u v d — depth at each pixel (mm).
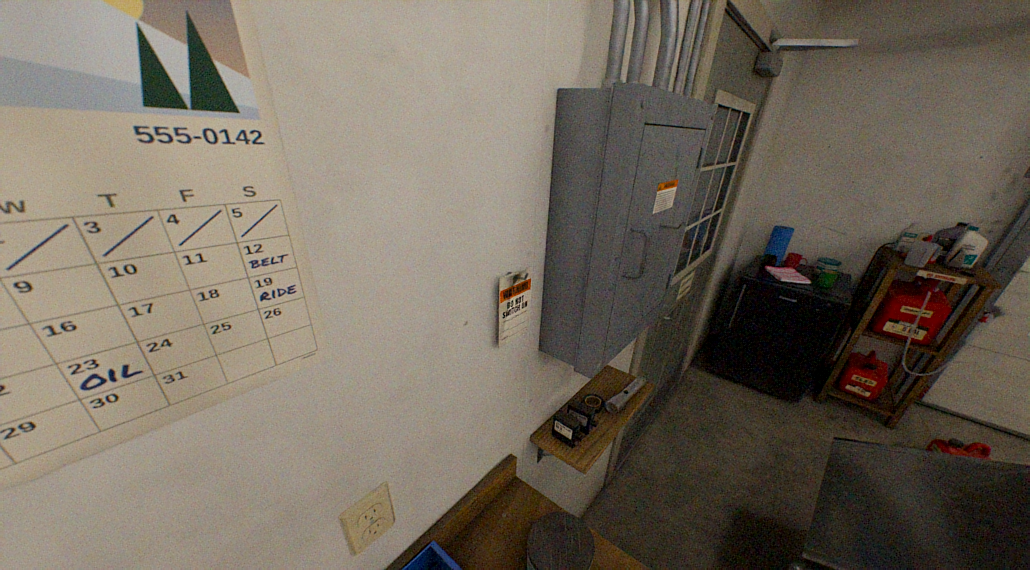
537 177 571
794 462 1927
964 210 2029
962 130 1933
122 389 270
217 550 369
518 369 726
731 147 1474
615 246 573
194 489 333
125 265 250
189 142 254
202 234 276
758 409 2287
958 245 1921
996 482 965
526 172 547
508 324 615
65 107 210
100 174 228
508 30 436
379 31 327
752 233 2681
